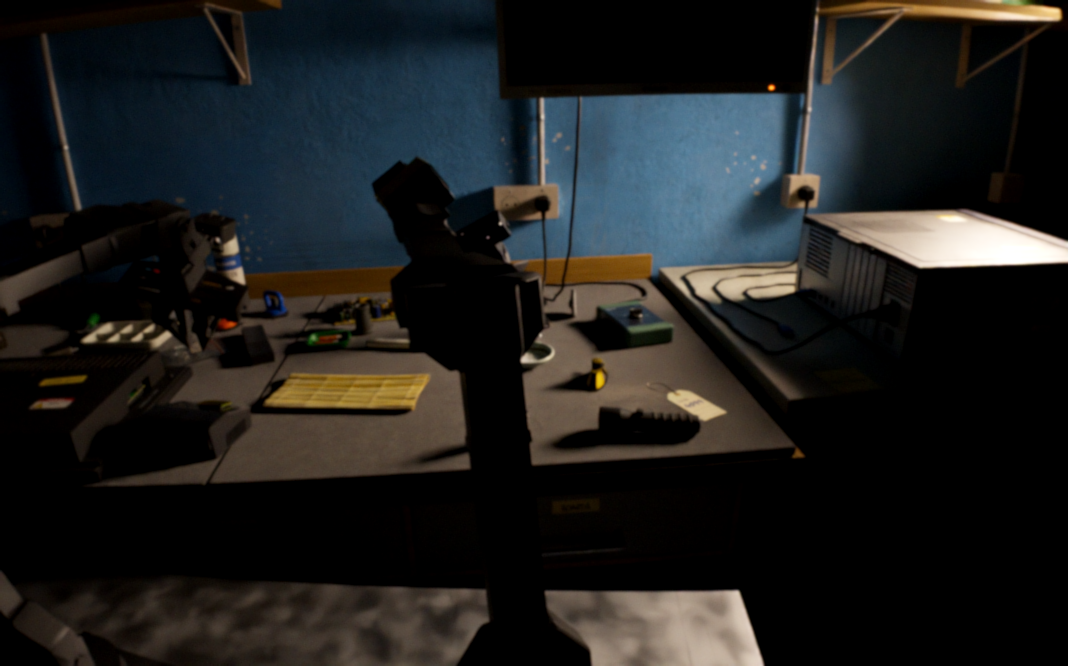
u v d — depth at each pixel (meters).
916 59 1.425
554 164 1.469
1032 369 0.969
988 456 1.487
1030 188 1.556
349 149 1.429
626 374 1.063
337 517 0.882
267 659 0.653
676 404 0.962
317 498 0.813
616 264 1.539
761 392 1.723
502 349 0.425
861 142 1.491
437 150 1.442
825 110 1.459
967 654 1.364
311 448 0.881
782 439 0.859
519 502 0.442
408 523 0.893
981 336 0.986
